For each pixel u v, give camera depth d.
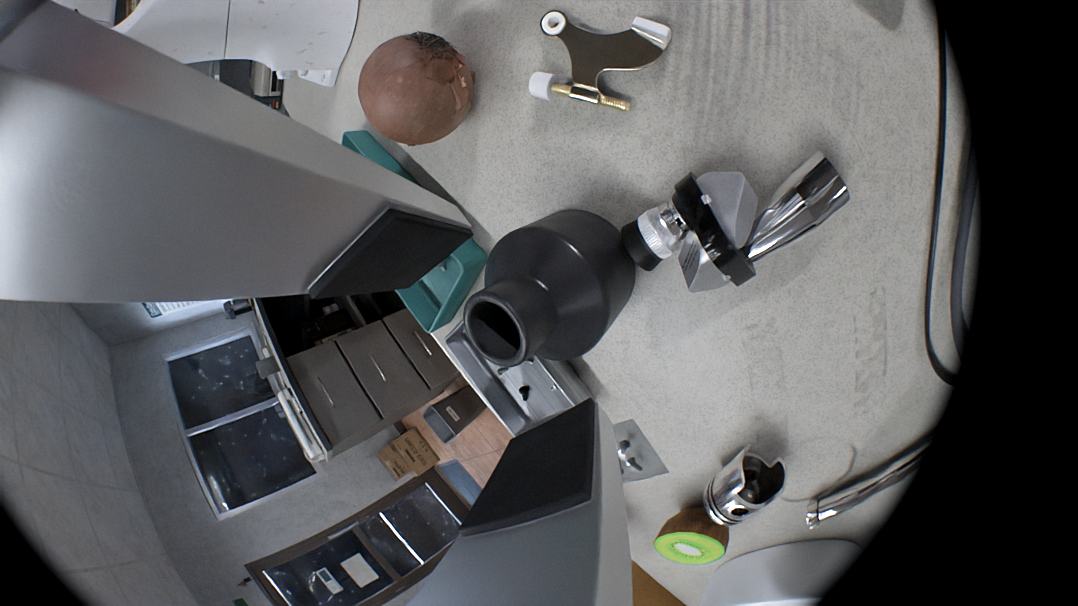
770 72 0.076
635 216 0.142
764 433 0.088
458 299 0.243
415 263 0.064
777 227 0.075
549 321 0.119
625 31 0.117
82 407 0.965
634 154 0.136
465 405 1.533
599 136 0.148
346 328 1.573
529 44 0.163
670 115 0.118
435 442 2.256
